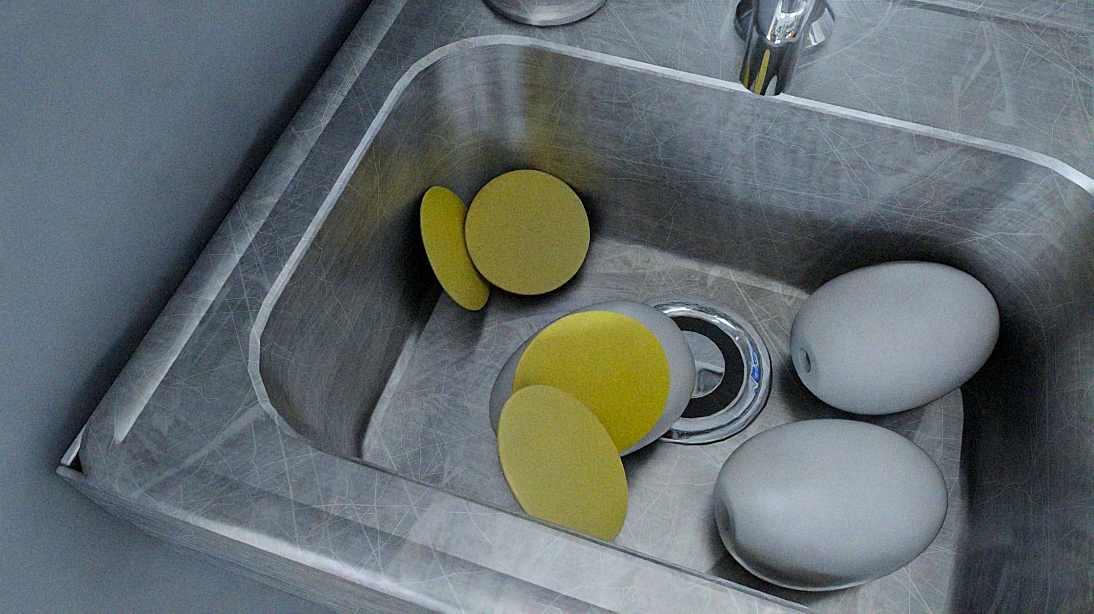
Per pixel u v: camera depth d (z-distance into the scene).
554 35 0.413
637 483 0.421
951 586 0.393
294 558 0.283
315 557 0.281
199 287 0.337
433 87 0.419
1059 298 0.387
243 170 0.381
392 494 0.293
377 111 0.388
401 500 0.291
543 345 0.360
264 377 0.328
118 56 0.290
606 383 0.370
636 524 0.410
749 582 0.395
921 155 0.388
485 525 0.286
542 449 0.336
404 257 0.441
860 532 0.341
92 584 0.358
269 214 0.358
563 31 0.415
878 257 0.444
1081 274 0.374
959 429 0.434
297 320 0.357
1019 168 0.377
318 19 0.407
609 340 0.364
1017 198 0.387
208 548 0.326
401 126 0.406
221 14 0.337
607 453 0.363
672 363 0.385
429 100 0.422
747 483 0.356
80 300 0.305
